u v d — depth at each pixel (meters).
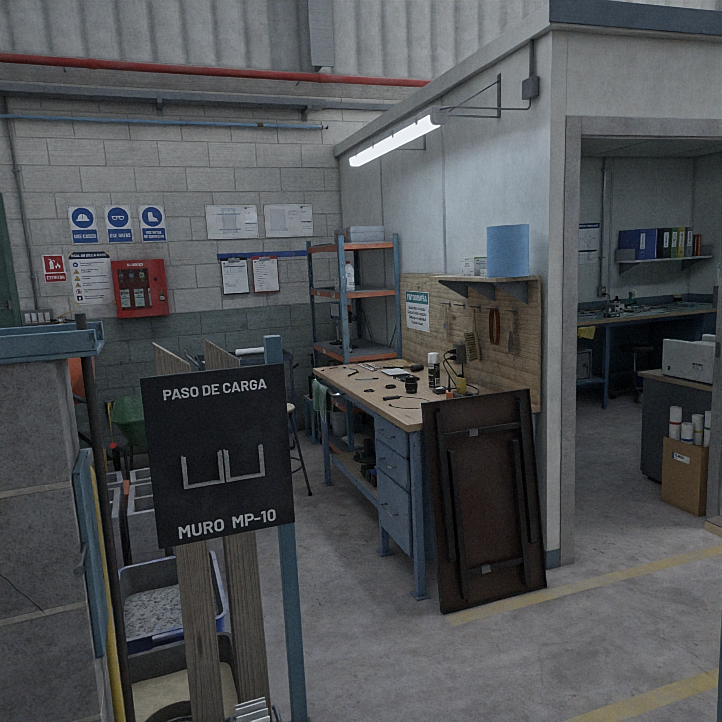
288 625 1.193
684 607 2.616
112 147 4.702
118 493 2.884
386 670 2.300
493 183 3.045
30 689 0.933
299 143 5.183
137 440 4.142
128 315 4.797
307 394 5.347
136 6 4.670
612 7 2.547
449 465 2.629
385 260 4.526
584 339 6.436
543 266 2.730
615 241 6.379
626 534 3.287
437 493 2.628
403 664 2.329
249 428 1.097
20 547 0.897
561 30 2.539
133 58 4.714
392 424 2.808
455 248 3.484
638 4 2.588
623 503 3.680
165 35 4.766
